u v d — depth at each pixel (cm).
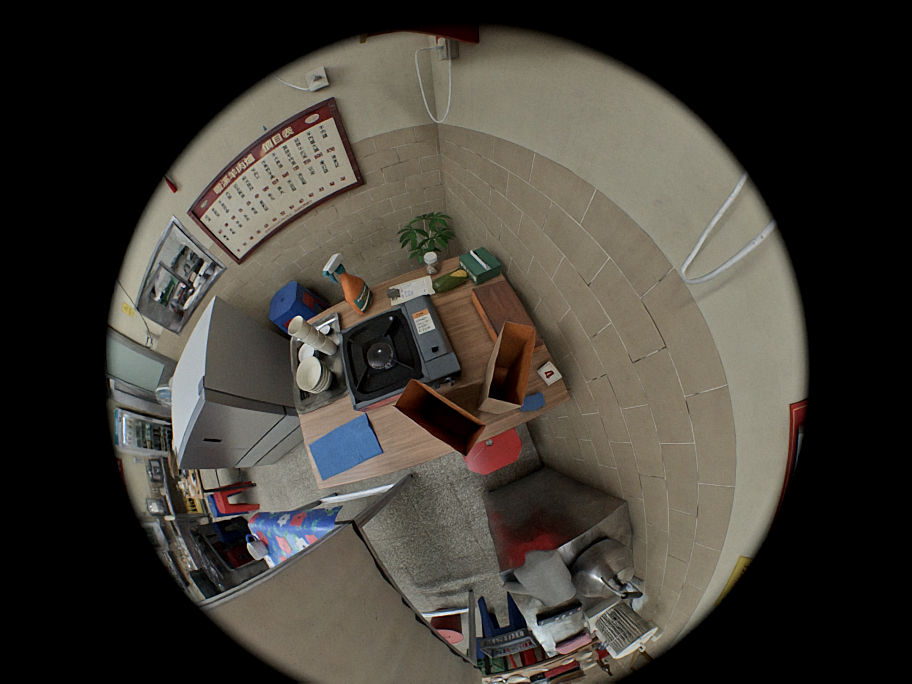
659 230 15.0
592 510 47.0
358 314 71.6
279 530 41.1
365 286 65.1
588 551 34.5
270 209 49.7
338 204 72.4
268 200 44.6
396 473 123.5
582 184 23.1
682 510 17.9
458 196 78.2
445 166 69.9
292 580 14.7
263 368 85.4
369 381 56.8
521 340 42.8
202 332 46.6
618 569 22.8
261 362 85.4
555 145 20.4
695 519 13.0
